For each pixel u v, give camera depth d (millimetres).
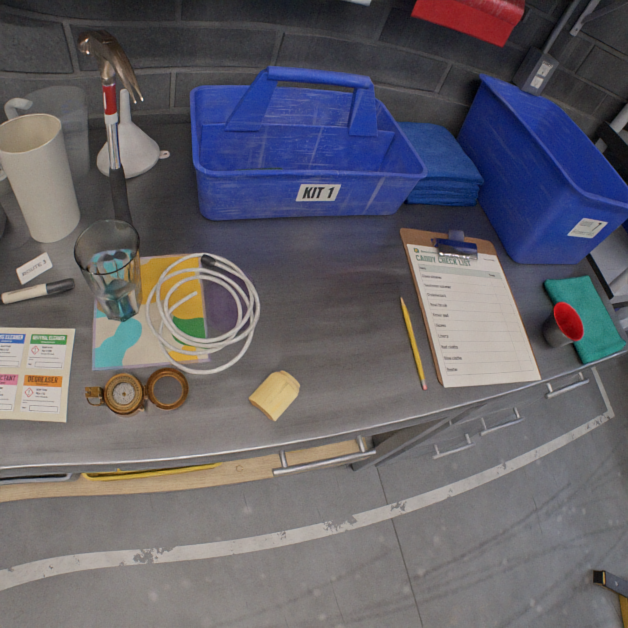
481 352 646
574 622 1193
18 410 395
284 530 1195
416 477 1416
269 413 486
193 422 468
